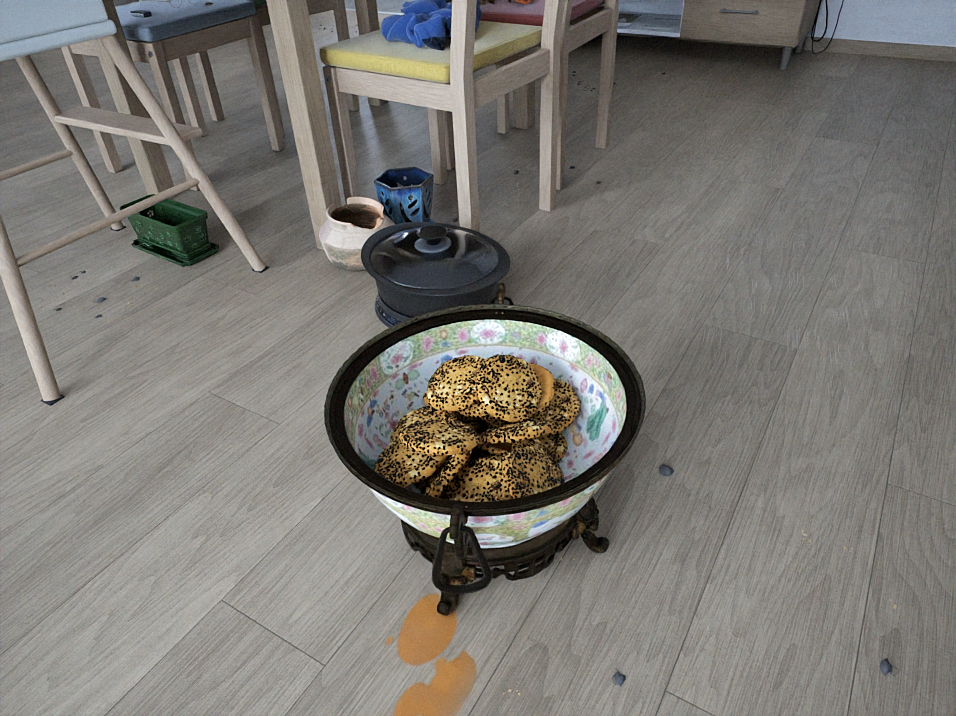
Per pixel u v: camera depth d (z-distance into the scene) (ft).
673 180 6.712
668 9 11.203
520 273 5.351
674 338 4.575
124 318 5.025
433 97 4.801
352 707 2.671
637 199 6.385
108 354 4.661
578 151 7.445
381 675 2.770
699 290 5.053
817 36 10.396
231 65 11.118
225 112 9.056
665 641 2.844
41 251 4.108
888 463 3.601
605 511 3.408
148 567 3.237
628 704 2.642
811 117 8.052
